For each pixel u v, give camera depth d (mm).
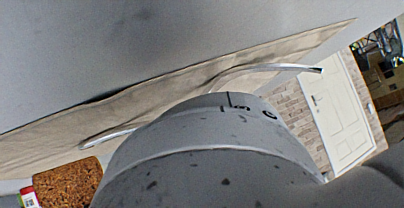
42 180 333
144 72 125
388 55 7052
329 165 3487
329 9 136
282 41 165
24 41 59
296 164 67
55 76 87
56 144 195
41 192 327
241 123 76
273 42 159
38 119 123
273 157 63
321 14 140
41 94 96
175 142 68
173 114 84
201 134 69
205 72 168
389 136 6365
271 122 85
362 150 3758
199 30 103
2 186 339
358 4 145
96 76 105
